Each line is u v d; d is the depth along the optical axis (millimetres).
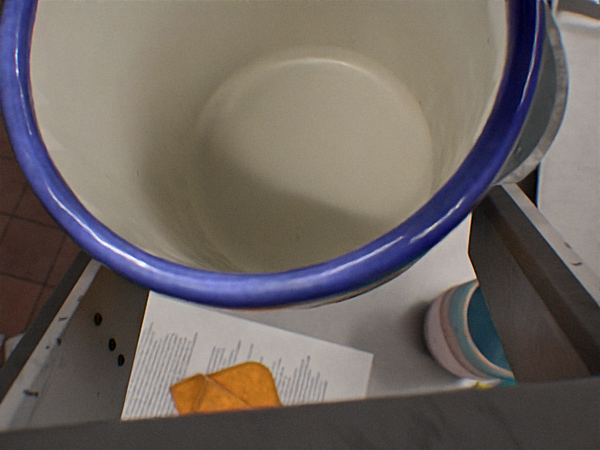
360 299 448
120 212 97
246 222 164
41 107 86
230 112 169
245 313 434
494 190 106
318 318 439
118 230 83
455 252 472
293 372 423
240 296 71
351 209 160
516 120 69
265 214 163
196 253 125
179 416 53
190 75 149
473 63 99
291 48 166
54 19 91
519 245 89
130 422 53
